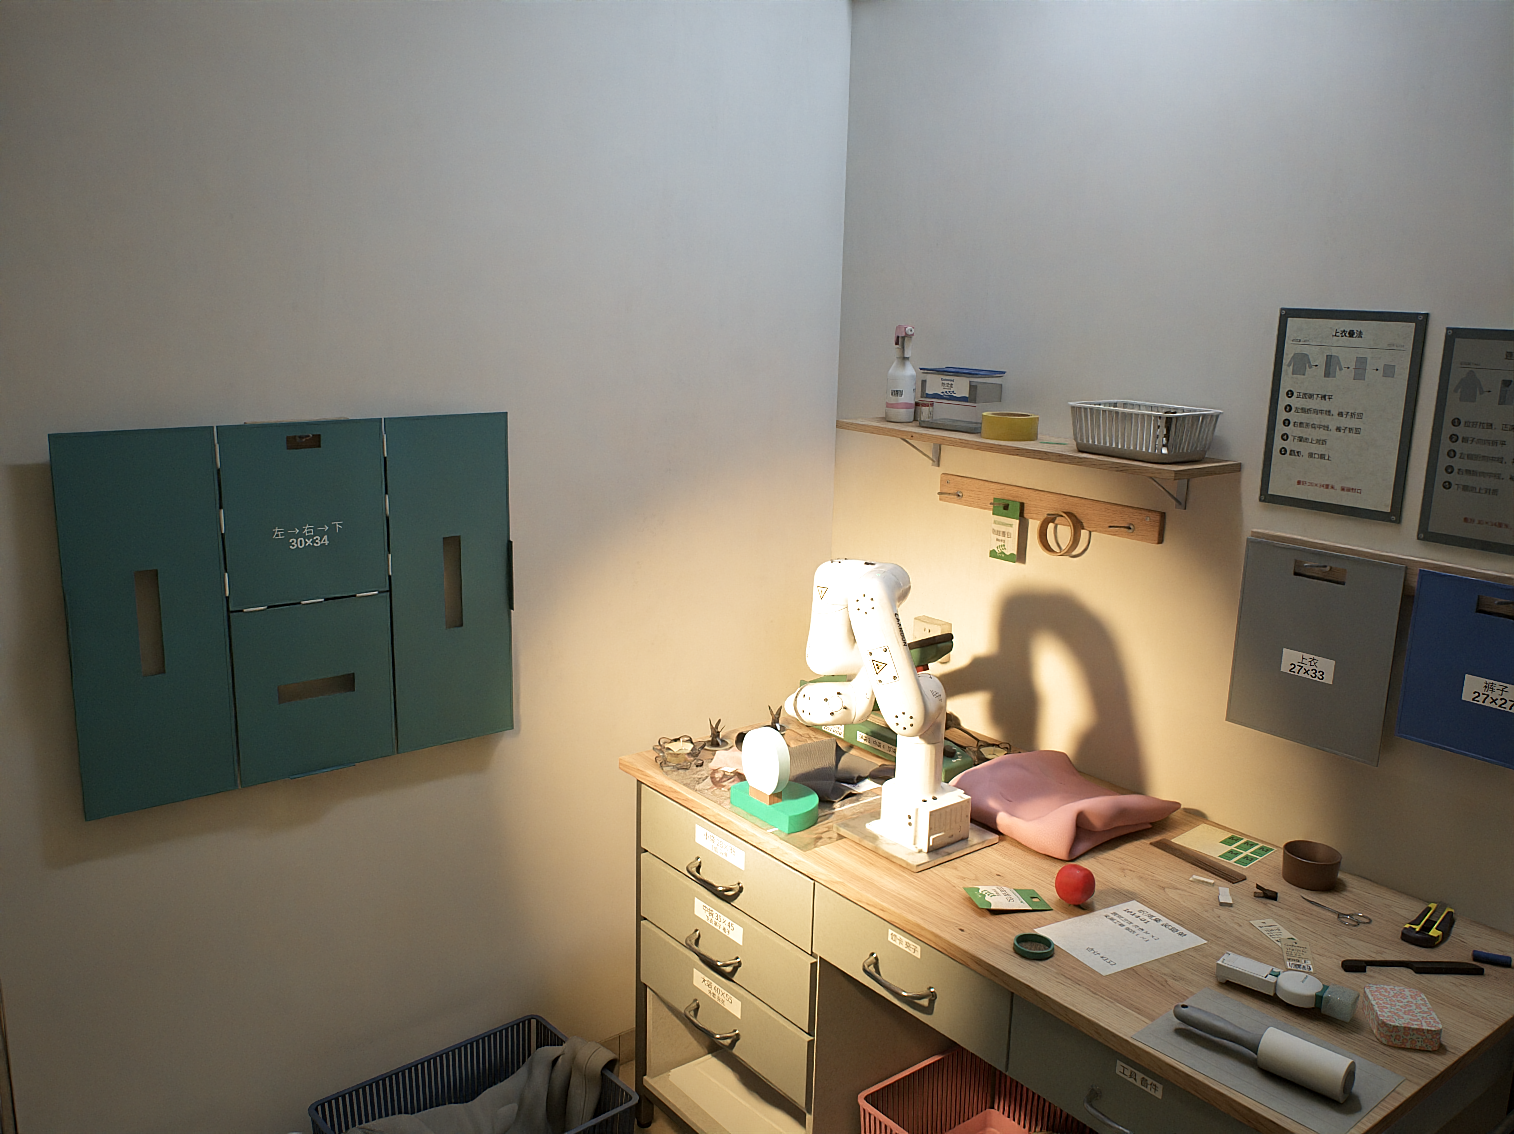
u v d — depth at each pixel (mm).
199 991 2326
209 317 2122
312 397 2252
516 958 2747
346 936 2488
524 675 2628
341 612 2322
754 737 2292
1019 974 1811
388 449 2320
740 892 2338
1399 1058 1634
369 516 2322
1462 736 1945
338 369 2271
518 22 2358
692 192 2661
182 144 2048
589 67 2463
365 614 2351
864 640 2070
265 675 2257
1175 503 2329
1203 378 2262
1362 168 2003
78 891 2163
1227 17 2148
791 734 2714
